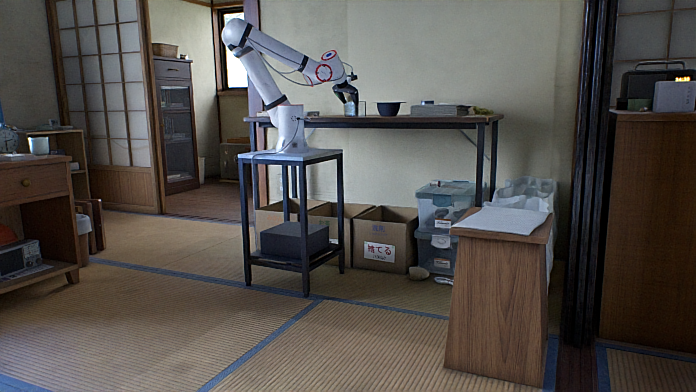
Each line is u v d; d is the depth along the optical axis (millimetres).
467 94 2668
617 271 1676
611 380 1476
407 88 2801
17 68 3721
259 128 3248
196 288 2261
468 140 2709
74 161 3964
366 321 1893
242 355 1653
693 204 1552
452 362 1542
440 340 1735
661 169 1571
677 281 1607
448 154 2768
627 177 1615
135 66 3675
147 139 3720
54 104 3998
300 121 2184
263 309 2018
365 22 2838
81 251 2563
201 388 1463
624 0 2330
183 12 5213
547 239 1359
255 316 1953
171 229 3343
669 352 1635
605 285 1699
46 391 1463
